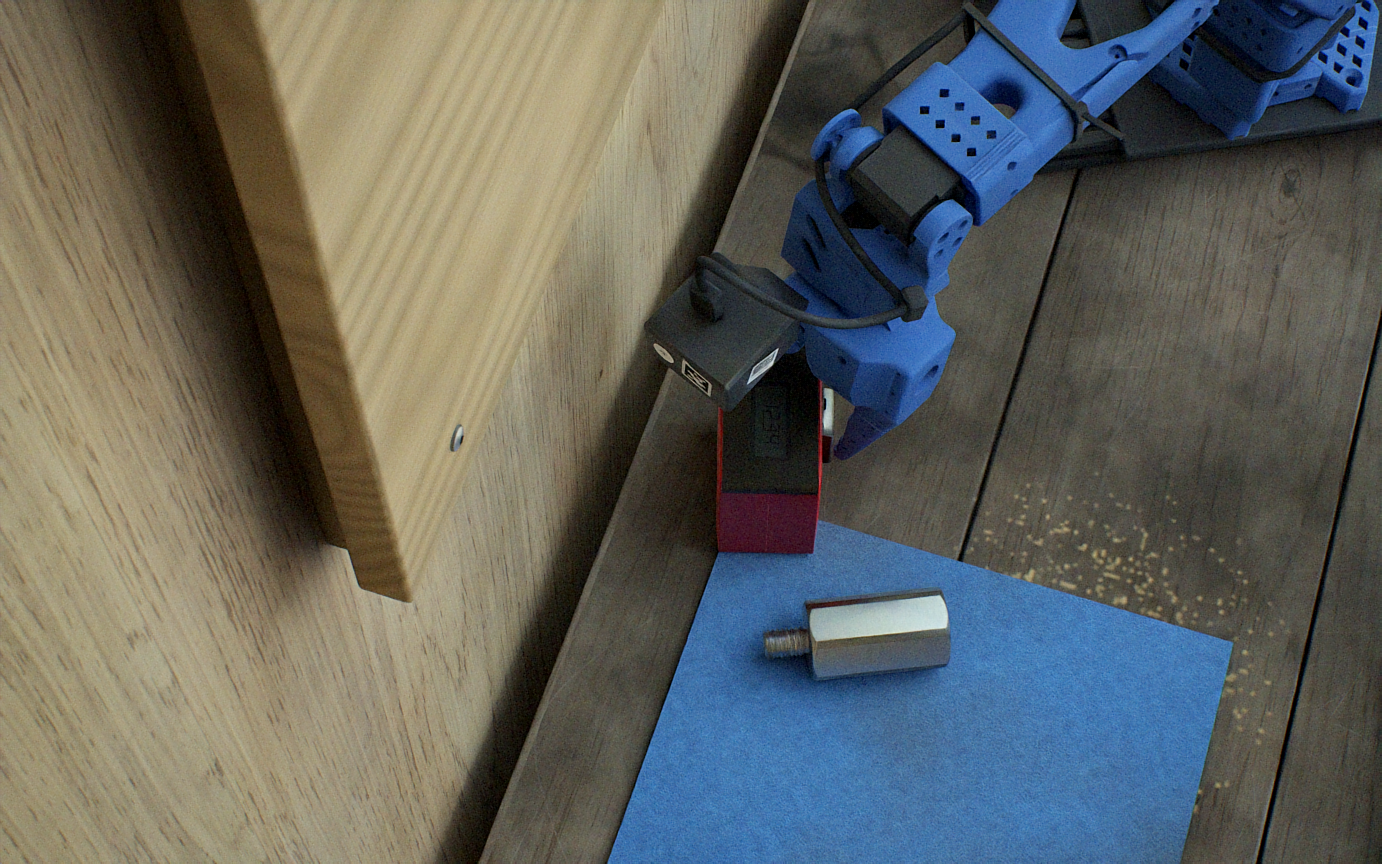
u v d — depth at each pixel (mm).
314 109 469
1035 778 972
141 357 517
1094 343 1072
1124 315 1079
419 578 661
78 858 567
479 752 1001
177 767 620
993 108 868
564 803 971
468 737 970
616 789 974
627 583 1017
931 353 922
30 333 459
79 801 557
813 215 901
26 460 474
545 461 963
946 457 1045
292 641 689
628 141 943
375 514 613
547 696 992
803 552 1013
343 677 755
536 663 1070
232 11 428
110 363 501
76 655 529
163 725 600
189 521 576
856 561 1017
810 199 902
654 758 975
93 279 480
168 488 555
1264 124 1095
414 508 633
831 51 1146
